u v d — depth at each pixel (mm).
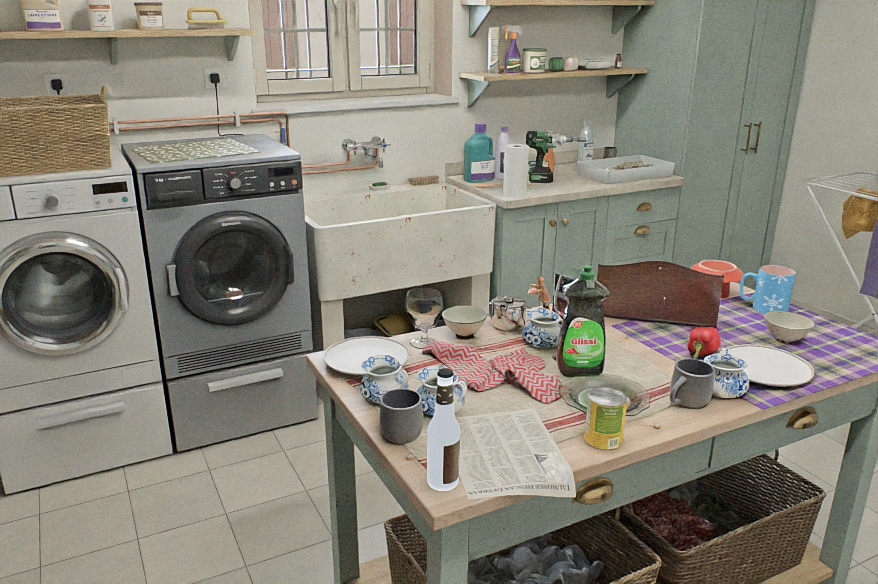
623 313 2074
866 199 3394
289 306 3017
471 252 3394
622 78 4023
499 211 3425
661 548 1871
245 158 2744
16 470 2717
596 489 1481
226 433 3061
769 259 4415
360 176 3646
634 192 3726
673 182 3799
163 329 2809
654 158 3956
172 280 2734
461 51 3678
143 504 2699
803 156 4128
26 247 2463
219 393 2989
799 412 1754
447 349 1839
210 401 2982
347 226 3063
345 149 3554
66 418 2706
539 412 1604
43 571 2378
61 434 2750
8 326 2515
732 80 3824
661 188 3802
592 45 4021
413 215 3202
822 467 2921
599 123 4213
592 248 3727
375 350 1876
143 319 2762
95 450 2829
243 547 2485
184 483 2819
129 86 3048
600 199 3639
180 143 3020
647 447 1482
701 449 1634
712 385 1607
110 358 2752
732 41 3738
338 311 3217
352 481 1961
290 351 3089
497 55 3610
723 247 4194
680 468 1614
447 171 3838
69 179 2495
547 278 3647
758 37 3799
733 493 2336
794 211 4236
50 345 2599
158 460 2961
